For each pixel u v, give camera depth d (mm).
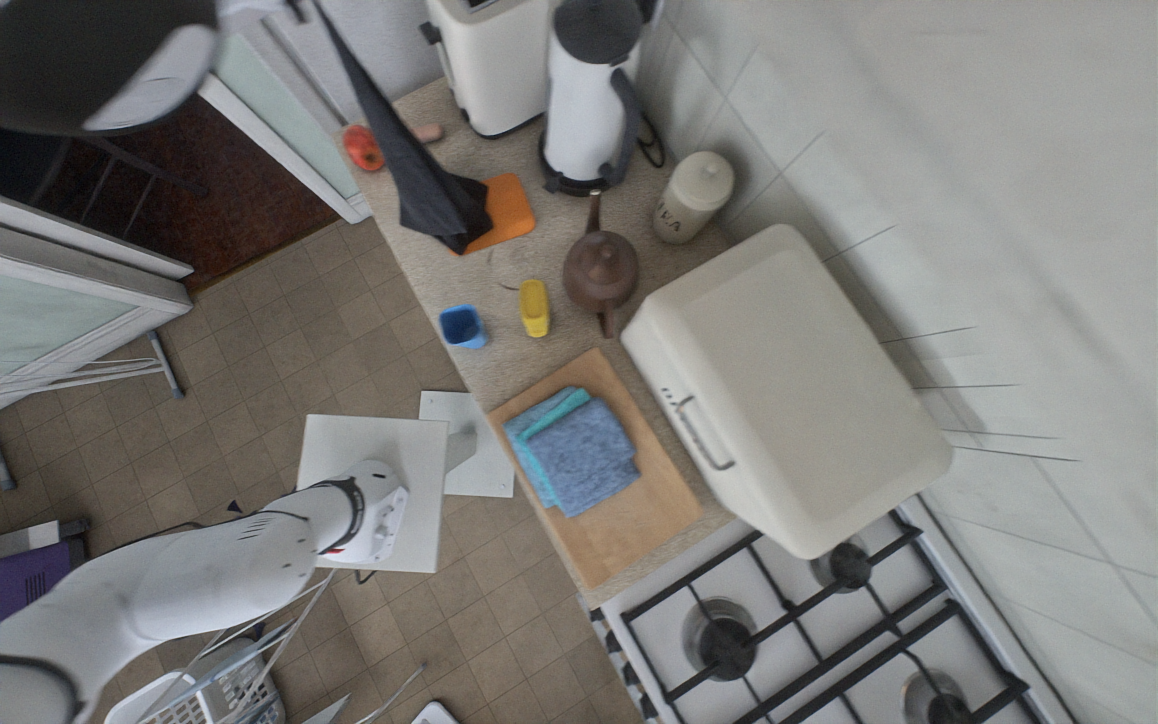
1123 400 117
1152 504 124
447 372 1488
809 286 403
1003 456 393
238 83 935
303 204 1593
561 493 498
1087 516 351
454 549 1392
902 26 106
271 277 1546
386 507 642
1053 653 465
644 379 558
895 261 388
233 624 322
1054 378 130
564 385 550
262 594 318
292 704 1318
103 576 300
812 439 379
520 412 544
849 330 396
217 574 308
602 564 514
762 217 521
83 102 119
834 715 516
